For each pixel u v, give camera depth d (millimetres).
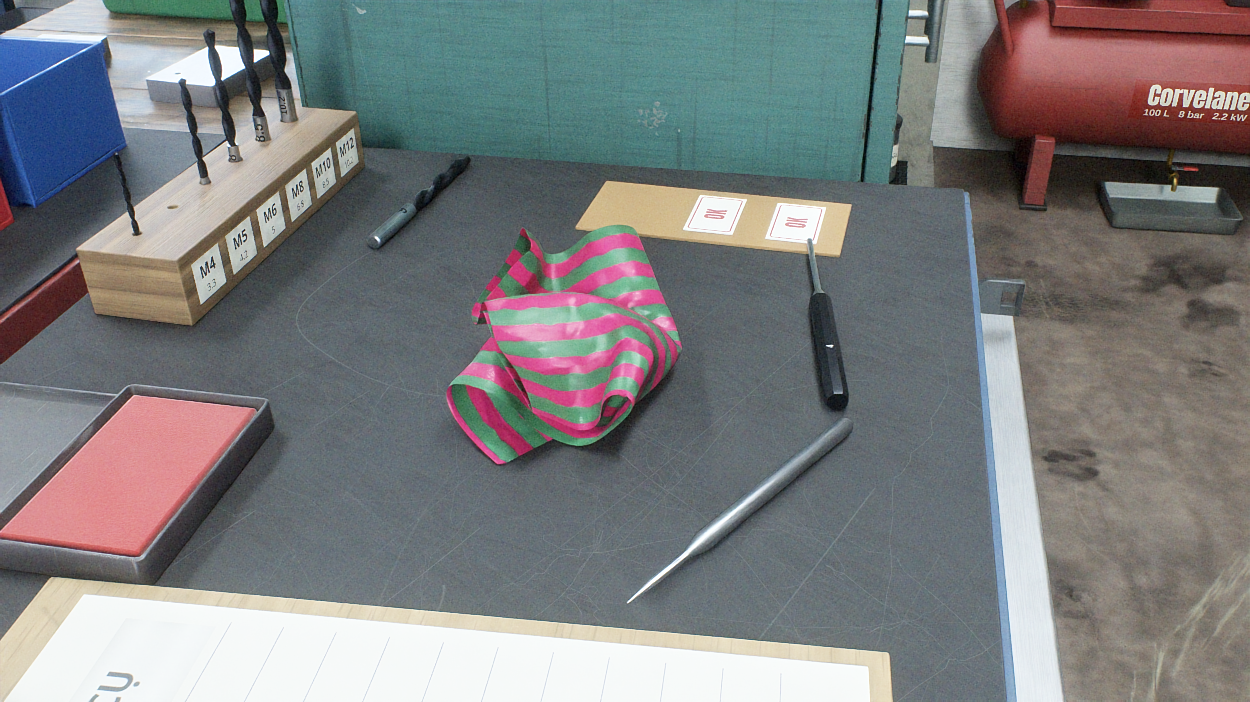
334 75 866
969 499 485
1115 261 2760
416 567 455
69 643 415
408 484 499
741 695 391
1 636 427
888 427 529
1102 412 2242
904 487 492
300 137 729
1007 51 2837
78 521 460
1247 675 1686
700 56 801
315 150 718
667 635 417
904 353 581
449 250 683
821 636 421
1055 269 2731
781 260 667
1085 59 2797
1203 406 2254
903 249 676
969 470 502
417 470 507
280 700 392
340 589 445
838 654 409
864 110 798
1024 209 3001
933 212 718
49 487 478
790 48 785
